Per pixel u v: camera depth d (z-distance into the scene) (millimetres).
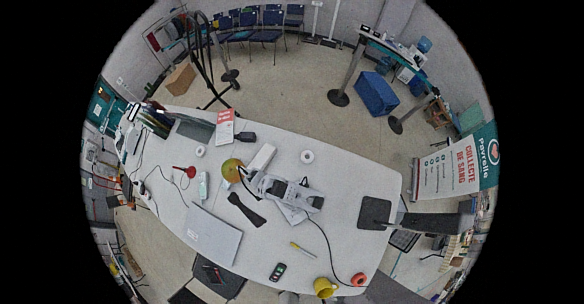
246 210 524
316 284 412
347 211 534
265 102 1520
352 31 1553
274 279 440
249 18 1202
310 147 601
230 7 1269
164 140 609
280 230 514
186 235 466
